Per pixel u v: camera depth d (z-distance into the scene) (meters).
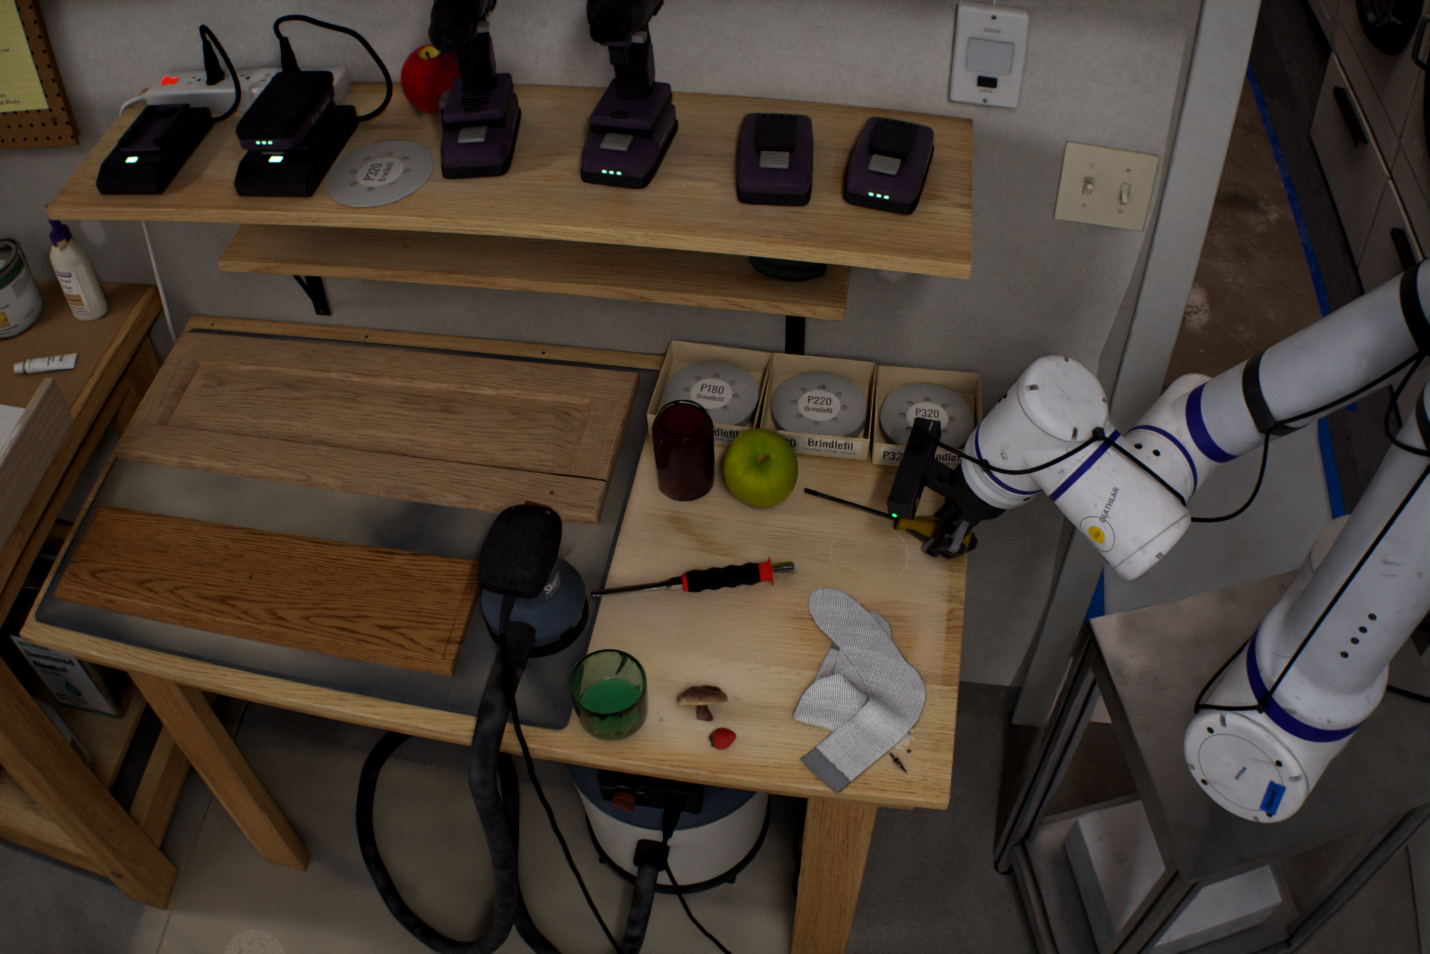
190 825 2.174
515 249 1.569
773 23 1.333
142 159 1.339
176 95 1.441
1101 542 1.227
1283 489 2.636
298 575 1.488
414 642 1.423
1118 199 1.412
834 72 1.368
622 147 1.271
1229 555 2.523
